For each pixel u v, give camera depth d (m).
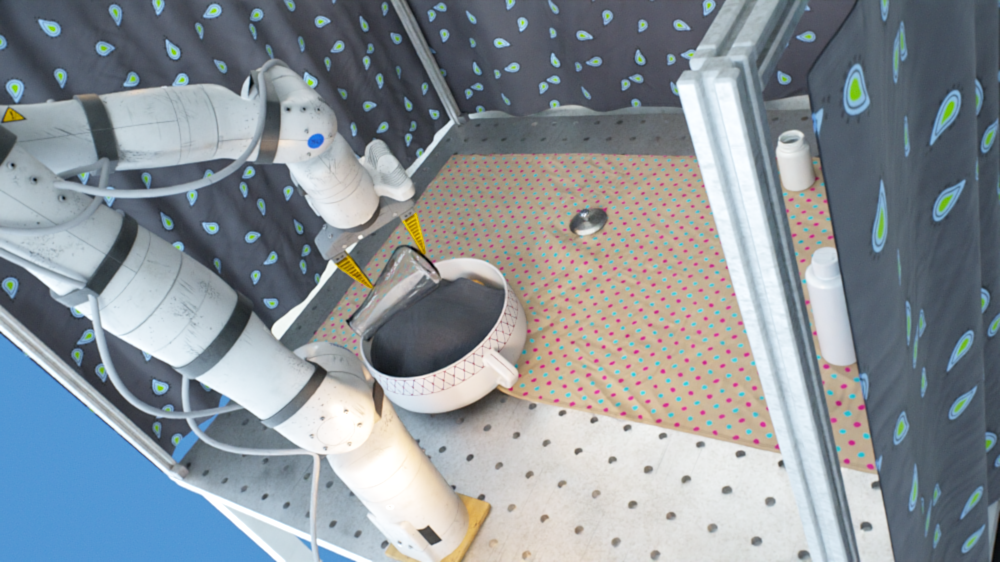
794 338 0.335
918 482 0.444
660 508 0.960
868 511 0.867
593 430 1.078
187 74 1.327
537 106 1.716
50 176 0.638
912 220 0.431
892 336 0.352
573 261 1.326
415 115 1.759
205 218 1.385
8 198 0.611
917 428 0.495
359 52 1.611
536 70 1.660
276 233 1.489
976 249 0.514
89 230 0.654
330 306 1.509
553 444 1.086
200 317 0.718
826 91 0.255
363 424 0.842
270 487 1.232
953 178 0.462
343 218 0.941
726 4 0.291
